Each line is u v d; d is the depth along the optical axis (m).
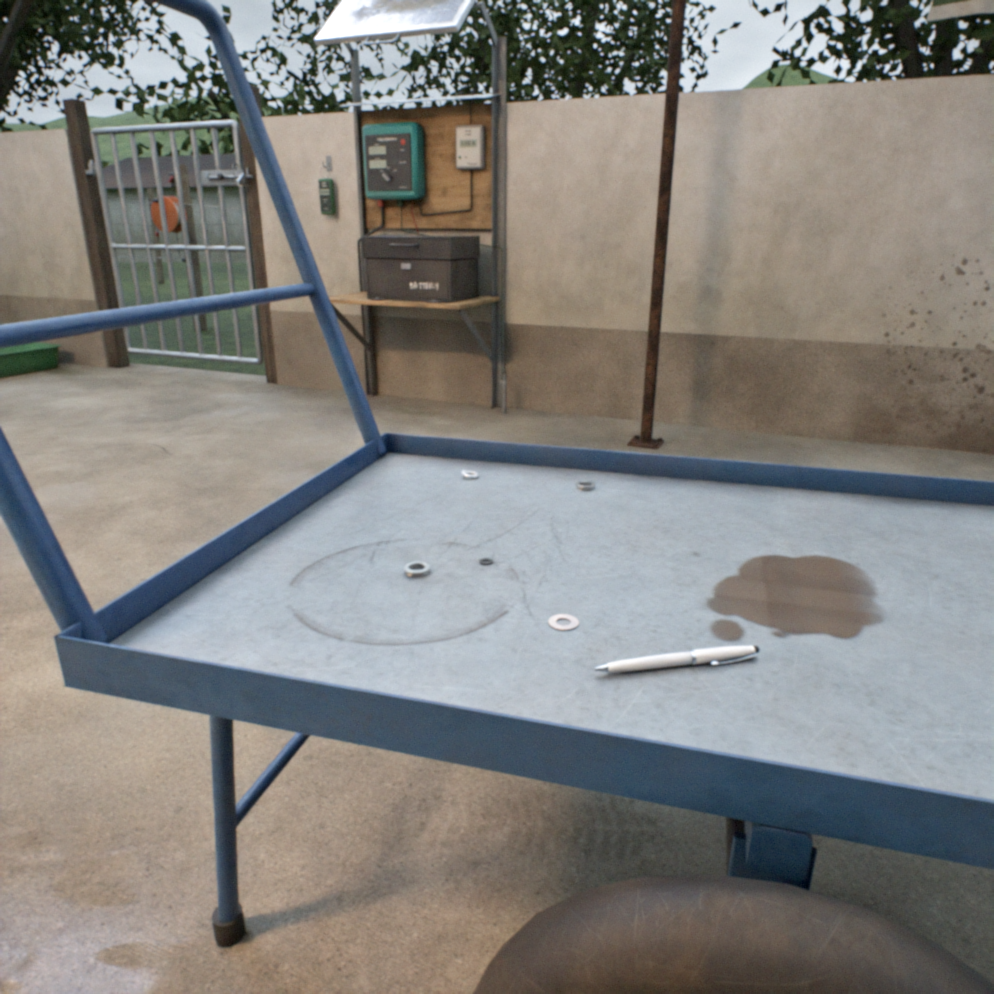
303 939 0.803
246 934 0.809
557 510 0.903
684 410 2.866
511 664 0.586
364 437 1.091
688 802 0.460
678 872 0.889
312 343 3.427
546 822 0.962
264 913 0.833
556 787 1.022
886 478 0.950
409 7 2.572
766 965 0.388
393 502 0.927
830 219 2.476
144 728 1.137
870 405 2.609
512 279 2.963
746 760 0.439
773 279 2.600
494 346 3.054
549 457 1.064
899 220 2.403
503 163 2.816
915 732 0.510
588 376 2.970
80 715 1.167
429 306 2.722
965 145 2.276
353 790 1.015
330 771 1.050
